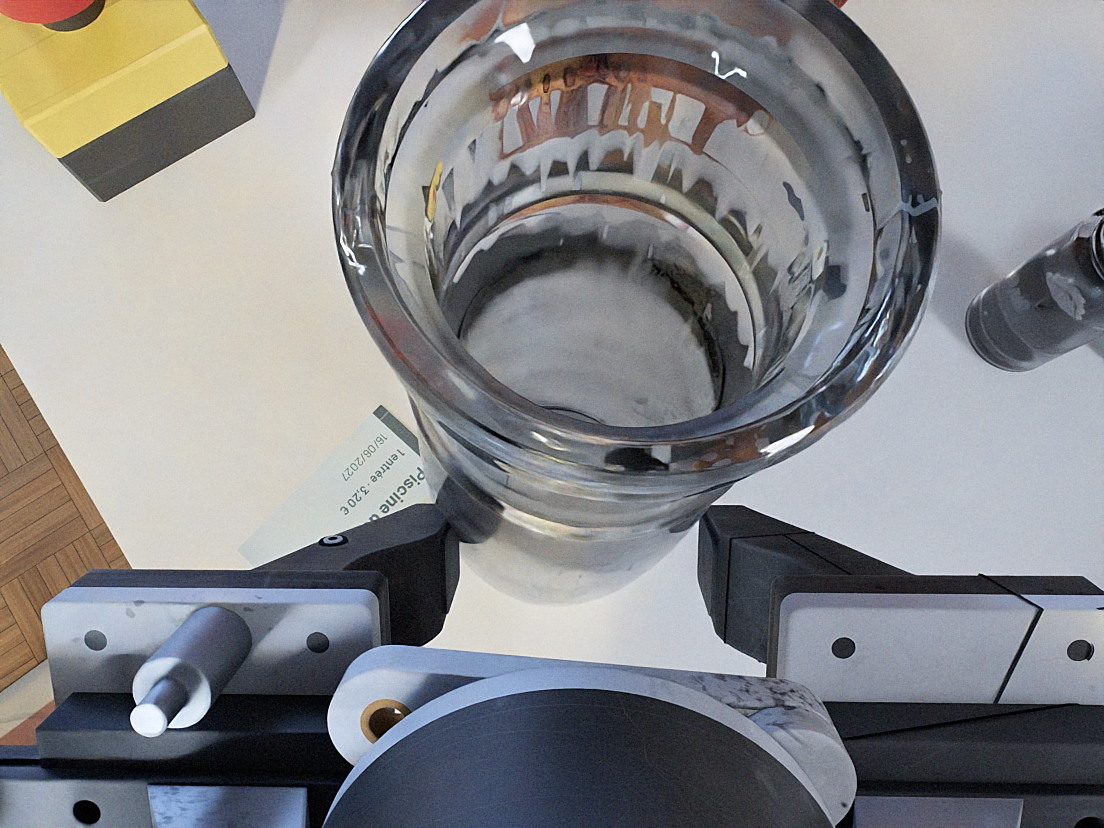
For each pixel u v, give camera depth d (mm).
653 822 62
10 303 309
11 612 1002
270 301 313
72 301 310
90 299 311
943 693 106
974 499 303
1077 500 304
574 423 81
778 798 72
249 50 340
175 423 300
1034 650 105
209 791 100
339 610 106
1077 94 348
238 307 312
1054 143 342
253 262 317
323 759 102
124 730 102
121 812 102
